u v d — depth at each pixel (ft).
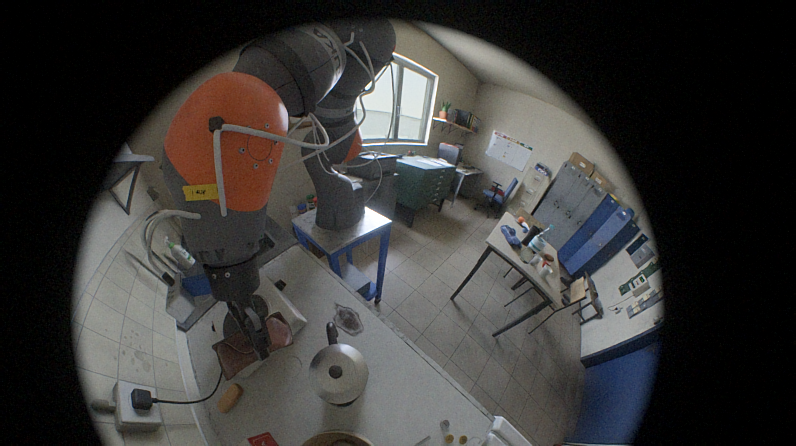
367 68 0.324
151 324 0.770
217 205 0.296
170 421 0.513
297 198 4.358
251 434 0.912
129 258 0.608
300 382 1.152
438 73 2.190
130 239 0.624
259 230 0.485
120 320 0.416
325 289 1.557
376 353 1.275
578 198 3.268
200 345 1.230
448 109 3.948
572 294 2.668
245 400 1.041
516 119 3.358
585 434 1.762
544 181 4.305
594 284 4.077
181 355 1.045
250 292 0.583
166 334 0.934
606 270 3.305
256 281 0.608
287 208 4.374
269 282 1.341
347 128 1.012
